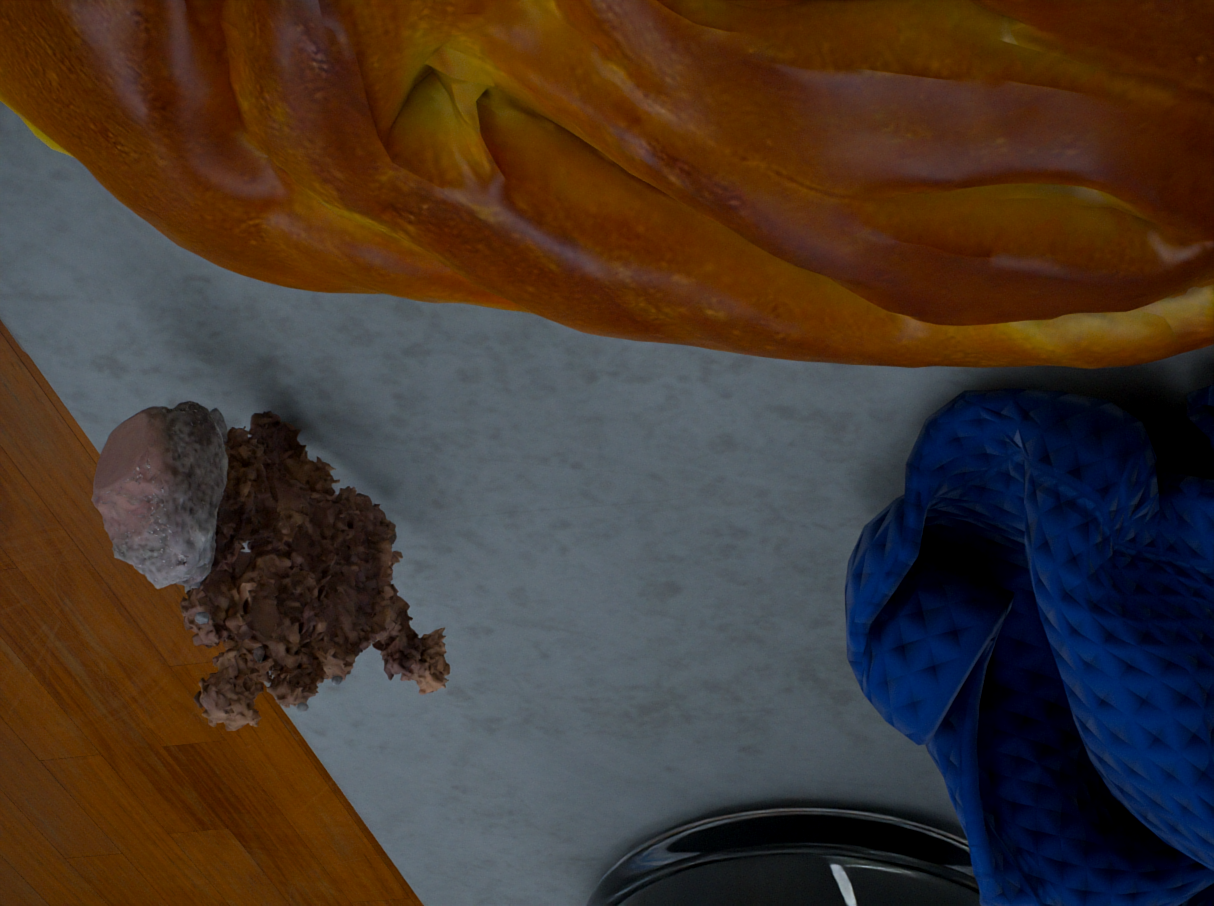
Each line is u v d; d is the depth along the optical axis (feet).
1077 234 0.665
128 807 7.047
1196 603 0.918
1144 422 0.953
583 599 1.094
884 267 0.675
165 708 6.563
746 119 0.631
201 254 0.753
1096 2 0.584
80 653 6.374
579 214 0.691
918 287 0.684
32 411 5.533
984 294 0.687
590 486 1.024
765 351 0.748
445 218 0.690
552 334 0.945
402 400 0.989
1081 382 0.937
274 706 6.496
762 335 0.735
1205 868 1.025
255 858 7.229
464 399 0.984
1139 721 0.919
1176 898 1.028
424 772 1.236
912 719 0.969
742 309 0.723
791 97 0.621
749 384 0.958
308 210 0.709
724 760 1.197
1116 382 0.935
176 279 0.941
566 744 1.199
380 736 1.211
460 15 0.635
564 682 1.152
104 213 0.914
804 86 0.617
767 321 0.728
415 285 0.731
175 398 1.003
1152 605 0.914
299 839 7.102
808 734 1.169
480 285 0.720
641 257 0.703
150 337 0.972
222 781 6.863
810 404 0.965
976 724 0.976
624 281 0.710
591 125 0.655
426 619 1.120
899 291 0.686
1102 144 0.626
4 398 5.503
